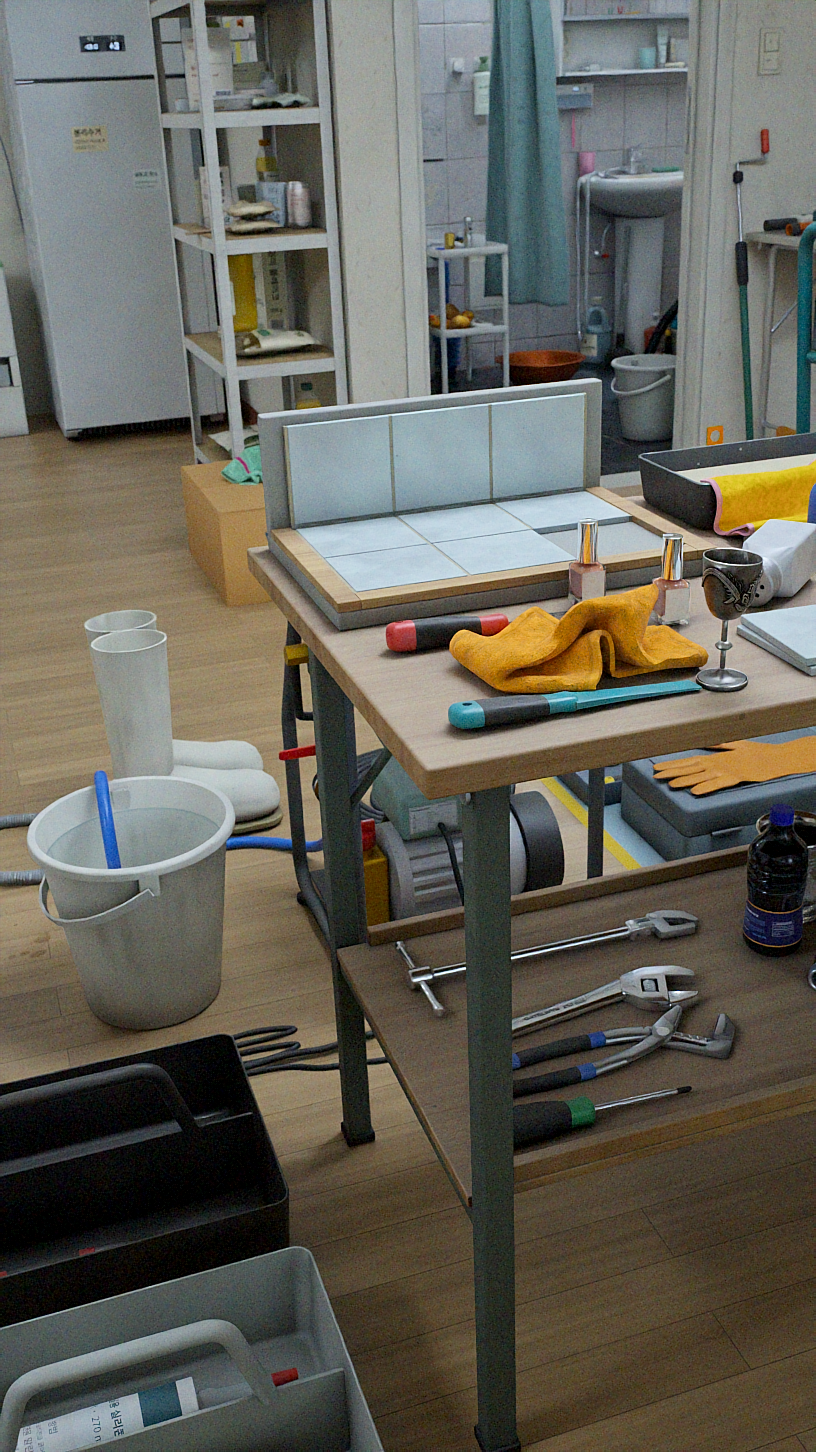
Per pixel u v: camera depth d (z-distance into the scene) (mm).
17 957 2014
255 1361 1167
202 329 5071
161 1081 1459
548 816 1960
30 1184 1464
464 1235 1487
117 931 1748
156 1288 1300
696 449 1460
